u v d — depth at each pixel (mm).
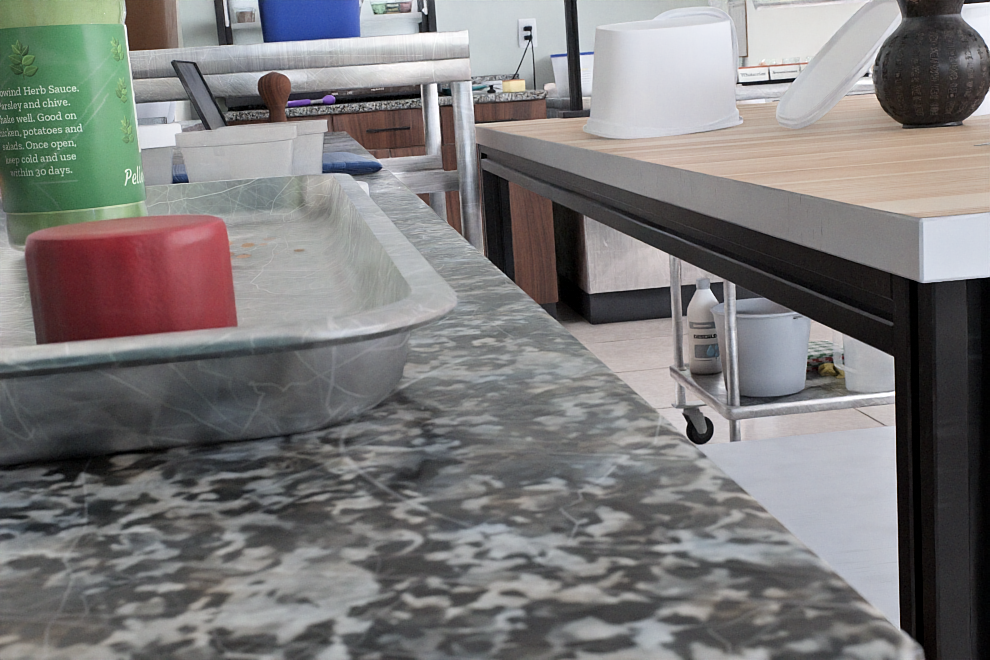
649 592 130
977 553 685
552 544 145
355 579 139
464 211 1826
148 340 182
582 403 207
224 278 215
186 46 5547
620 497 160
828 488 2318
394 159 2280
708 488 161
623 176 1245
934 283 647
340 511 162
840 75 1497
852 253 715
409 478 174
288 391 192
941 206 669
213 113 1260
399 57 1781
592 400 208
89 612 135
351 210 378
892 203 698
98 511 169
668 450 178
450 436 193
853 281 744
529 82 5762
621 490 162
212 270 212
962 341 653
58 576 146
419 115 5048
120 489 178
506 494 164
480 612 128
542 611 127
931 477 668
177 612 134
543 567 139
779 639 118
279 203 525
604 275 5190
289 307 310
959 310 651
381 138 5043
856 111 1850
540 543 146
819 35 5901
